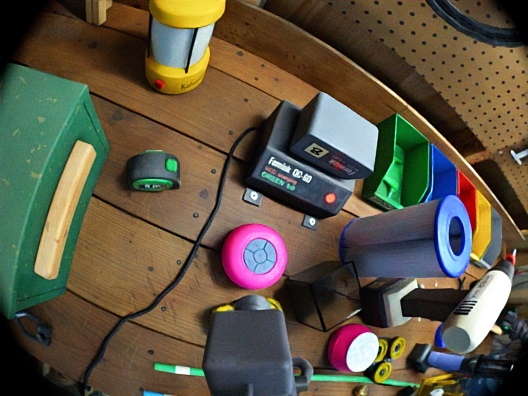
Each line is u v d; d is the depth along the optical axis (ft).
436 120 1.874
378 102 1.573
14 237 0.443
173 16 0.763
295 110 1.239
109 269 0.980
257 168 1.178
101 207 1.021
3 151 0.456
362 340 1.191
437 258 0.858
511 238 2.458
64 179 0.642
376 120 1.739
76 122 0.641
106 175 1.057
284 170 1.188
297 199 1.283
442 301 0.957
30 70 0.517
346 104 1.705
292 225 1.371
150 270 1.056
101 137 0.910
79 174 0.672
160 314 1.027
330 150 1.059
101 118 1.088
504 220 2.175
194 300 1.103
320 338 1.293
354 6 1.022
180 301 1.077
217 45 1.432
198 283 1.128
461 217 0.956
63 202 0.629
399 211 1.168
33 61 0.931
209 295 1.134
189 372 0.972
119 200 1.063
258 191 1.318
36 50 0.942
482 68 0.976
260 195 1.317
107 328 0.910
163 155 0.976
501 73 0.921
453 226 1.026
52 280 0.705
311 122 1.025
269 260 1.096
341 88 1.583
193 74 1.154
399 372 1.460
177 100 1.266
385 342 1.352
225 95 1.379
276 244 1.123
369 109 1.666
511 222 2.140
